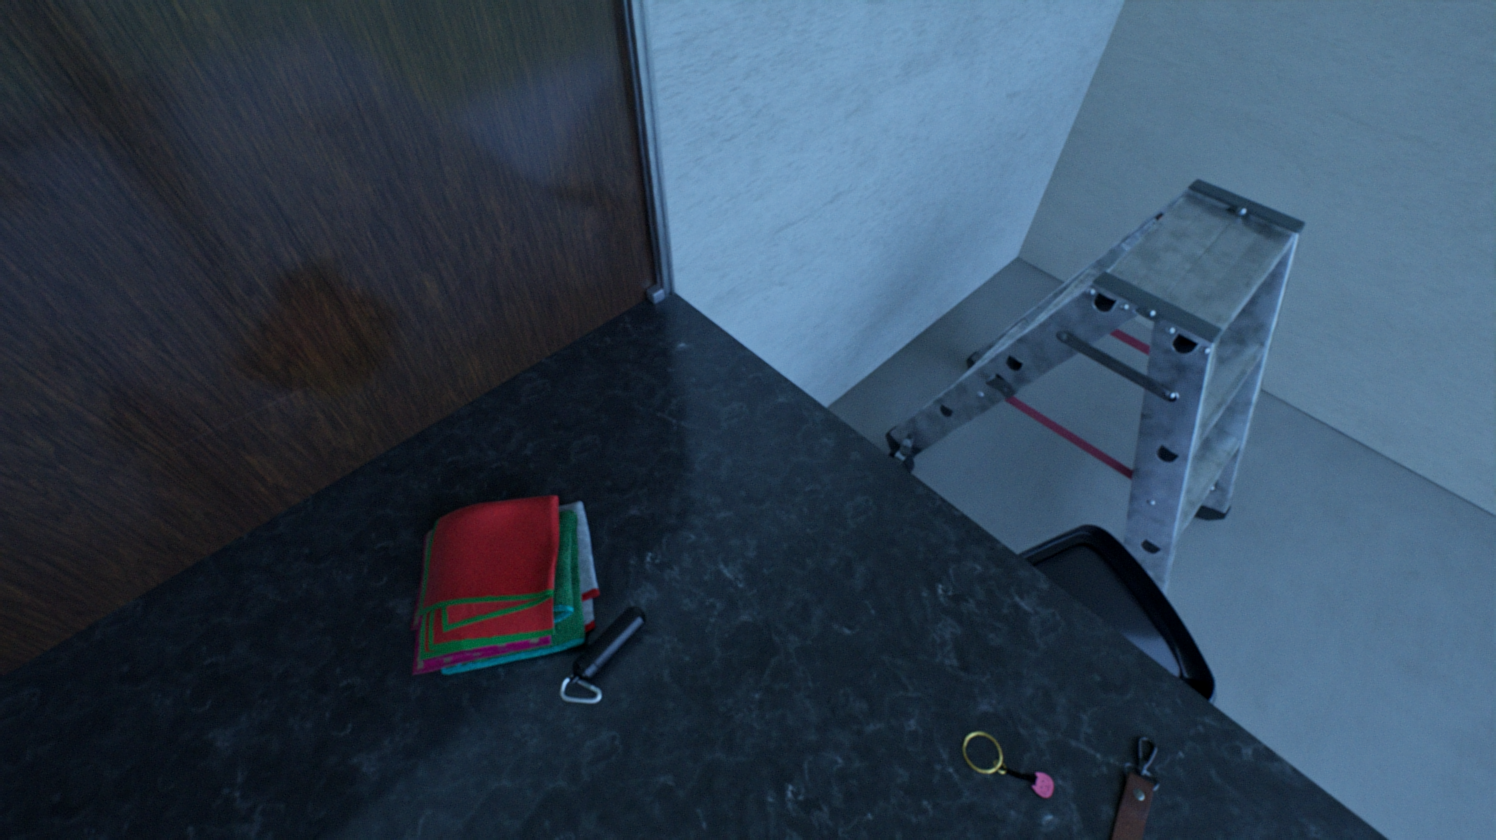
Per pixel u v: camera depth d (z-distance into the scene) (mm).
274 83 506
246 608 670
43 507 566
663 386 859
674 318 938
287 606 672
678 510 746
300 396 672
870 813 566
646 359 888
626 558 709
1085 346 1180
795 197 1182
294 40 499
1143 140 1831
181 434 612
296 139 538
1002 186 1847
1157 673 642
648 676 634
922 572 704
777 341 1455
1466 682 1450
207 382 601
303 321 629
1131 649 656
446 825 557
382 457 786
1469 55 1314
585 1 639
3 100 415
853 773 585
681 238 1033
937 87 1300
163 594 678
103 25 426
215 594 679
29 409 518
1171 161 1808
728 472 779
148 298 531
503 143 666
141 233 503
